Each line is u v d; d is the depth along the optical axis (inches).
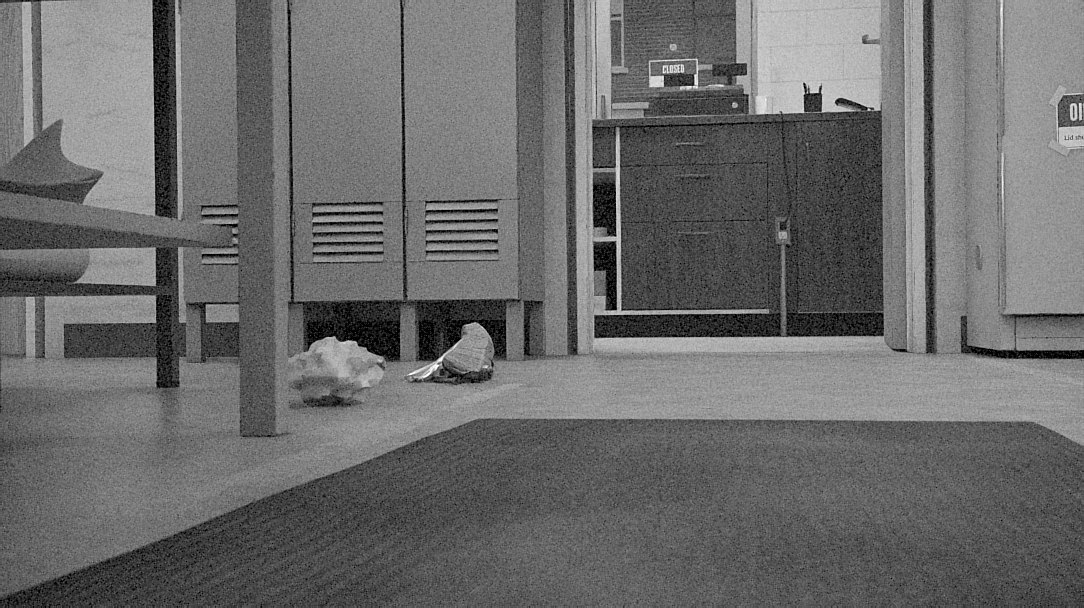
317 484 37.50
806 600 22.15
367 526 30.12
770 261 223.31
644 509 32.22
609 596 22.57
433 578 24.23
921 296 140.77
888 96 150.72
